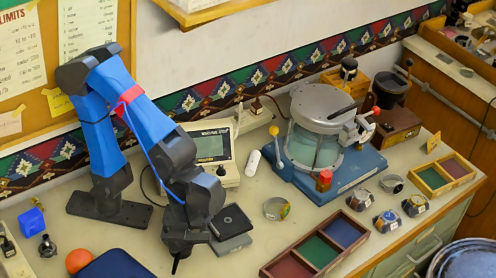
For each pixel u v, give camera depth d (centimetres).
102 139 119.7
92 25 119.3
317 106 142.4
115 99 108.7
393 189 148.8
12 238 122.6
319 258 131.8
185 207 115.2
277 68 170.7
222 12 117.2
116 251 117.8
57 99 124.5
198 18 114.0
